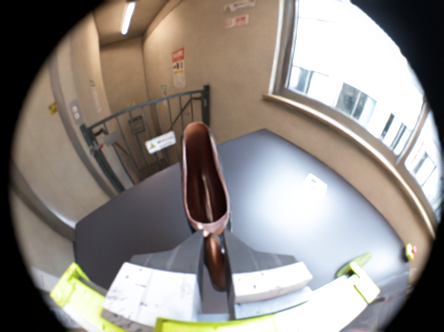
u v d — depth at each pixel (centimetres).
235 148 53.1
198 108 125.3
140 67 195.2
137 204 32.2
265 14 27.6
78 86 31.6
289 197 37.1
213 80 88.4
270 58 48.0
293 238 28.2
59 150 42.4
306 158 52.8
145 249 24.2
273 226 30.6
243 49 54.1
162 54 119.6
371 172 36.4
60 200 56.7
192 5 39.7
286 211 33.7
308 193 38.5
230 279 5.3
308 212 33.4
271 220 31.8
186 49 85.3
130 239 25.1
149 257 5.4
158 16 67.9
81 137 50.1
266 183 40.6
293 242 27.4
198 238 8.7
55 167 43.2
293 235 28.7
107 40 74.2
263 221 31.5
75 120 40.0
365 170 39.1
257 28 37.9
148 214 30.6
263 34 39.2
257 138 60.7
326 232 28.6
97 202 93.9
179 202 34.1
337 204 35.4
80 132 47.7
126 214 29.5
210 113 114.8
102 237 23.3
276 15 25.1
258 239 28.2
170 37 86.9
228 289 5.9
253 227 30.4
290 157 51.9
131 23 61.5
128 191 35.0
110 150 104.7
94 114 68.5
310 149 61.8
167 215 31.1
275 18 27.1
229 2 28.6
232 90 81.4
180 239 27.2
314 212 33.4
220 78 82.2
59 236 48.5
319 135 53.7
